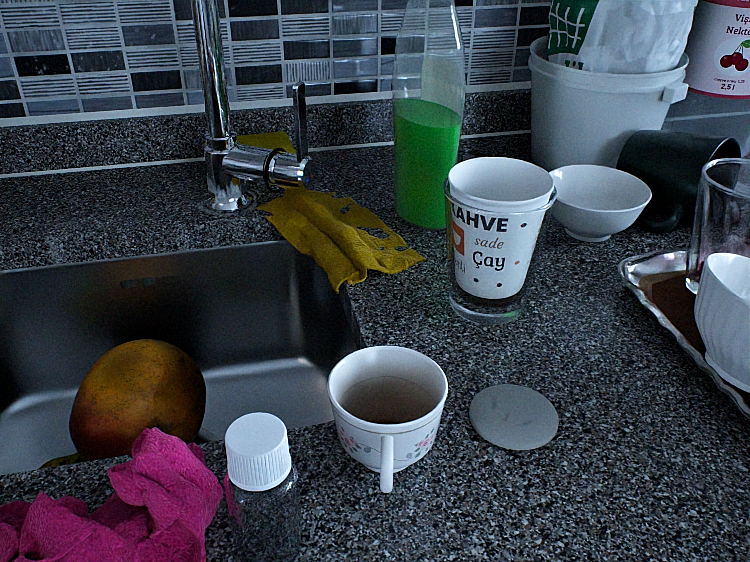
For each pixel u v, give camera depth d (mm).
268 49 793
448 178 522
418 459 419
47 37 736
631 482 430
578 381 506
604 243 669
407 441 399
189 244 709
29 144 772
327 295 745
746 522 406
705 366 491
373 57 825
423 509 412
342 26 798
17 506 394
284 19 780
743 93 776
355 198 745
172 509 359
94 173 793
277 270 755
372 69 833
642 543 394
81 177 784
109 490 422
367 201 739
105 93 780
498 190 563
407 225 696
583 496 421
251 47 788
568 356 529
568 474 434
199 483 385
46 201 735
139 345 675
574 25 720
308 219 703
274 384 796
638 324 563
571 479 431
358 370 446
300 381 799
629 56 708
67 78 762
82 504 381
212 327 775
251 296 765
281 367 813
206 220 703
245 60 794
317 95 835
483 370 515
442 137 627
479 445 454
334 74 826
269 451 334
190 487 371
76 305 723
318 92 833
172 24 756
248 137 800
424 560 384
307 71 817
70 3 723
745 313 436
